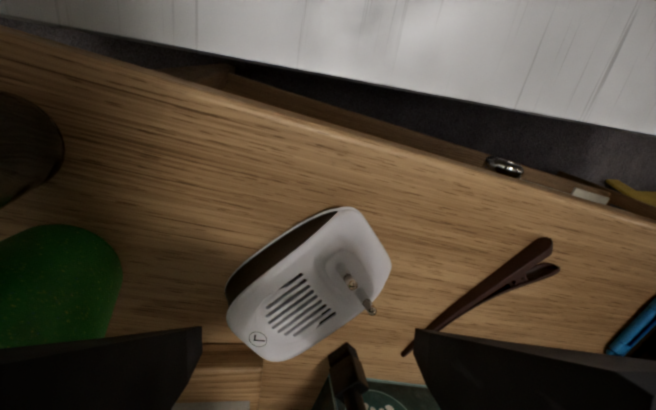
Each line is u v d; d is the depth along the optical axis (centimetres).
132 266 17.6
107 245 16.7
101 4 15.7
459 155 83.3
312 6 17.0
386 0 17.4
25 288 11.2
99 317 13.6
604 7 19.3
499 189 19.0
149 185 15.9
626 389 5.1
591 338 26.7
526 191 19.4
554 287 23.4
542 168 112.0
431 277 21.2
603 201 79.8
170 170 15.7
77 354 6.5
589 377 5.7
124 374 7.8
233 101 14.9
